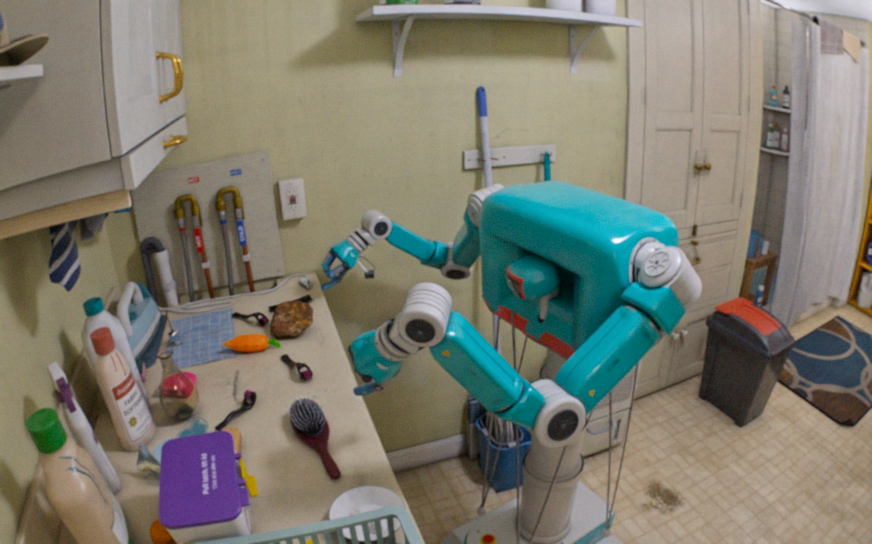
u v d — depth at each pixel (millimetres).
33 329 780
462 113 1610
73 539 632
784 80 3123
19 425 639
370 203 1626
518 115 1673
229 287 1516
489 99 1620
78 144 594
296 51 1373
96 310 890
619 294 905
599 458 2062
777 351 1889
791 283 2522
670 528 1649
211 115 1361
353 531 639
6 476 544
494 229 1143
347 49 1419
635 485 1888
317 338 1268
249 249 1535
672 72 1788
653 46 1710
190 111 1334
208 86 1325
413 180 1643
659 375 2399
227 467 680
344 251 1398
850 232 2772
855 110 2464
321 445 891
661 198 1992
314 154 1510
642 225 931
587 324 964
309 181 1536
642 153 1869
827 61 2178
